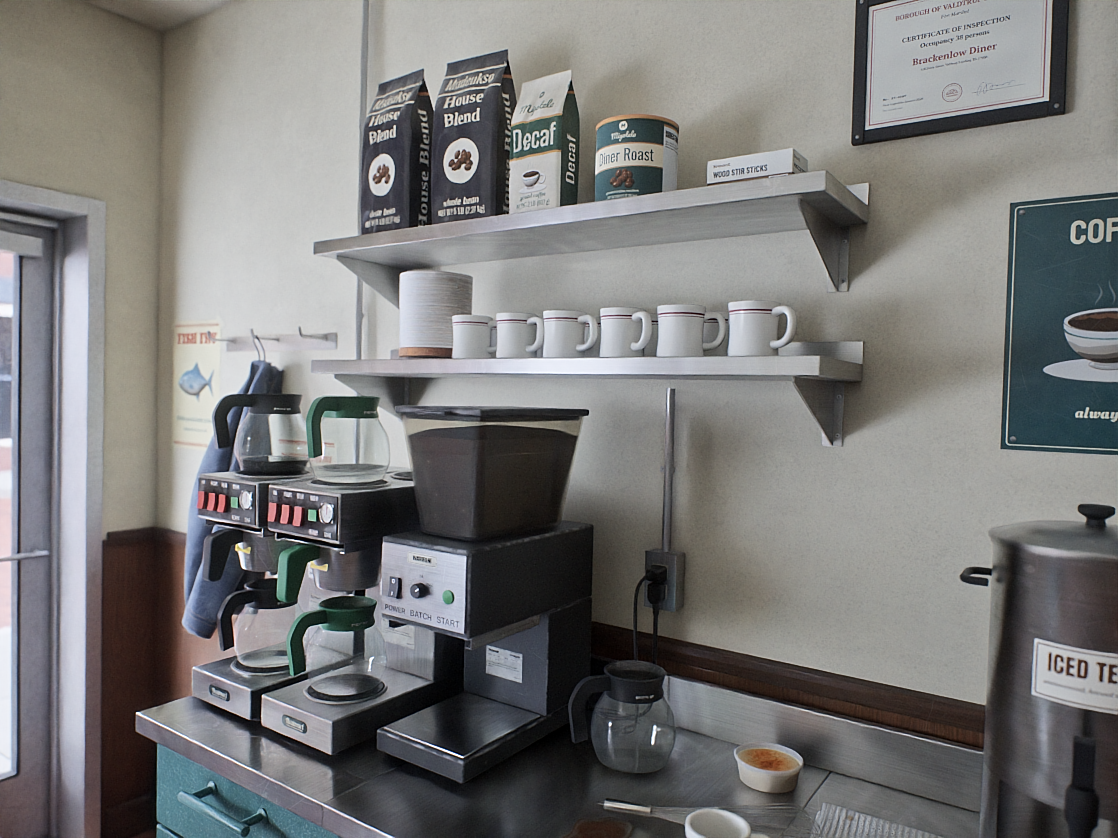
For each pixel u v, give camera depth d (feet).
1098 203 3.954
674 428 5.329
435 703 5.282
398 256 6.113
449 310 5.594
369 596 5.596
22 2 7.785
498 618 4.475
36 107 7.927
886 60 4.502
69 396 8.606
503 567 4.495
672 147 4.821
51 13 8.003
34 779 8.740
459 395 6.428
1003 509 4.221
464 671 5.288
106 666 8.700
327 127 7.337
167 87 8.907
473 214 5.611
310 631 5.972
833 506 4.732
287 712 4.798
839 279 4.688
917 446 4.463
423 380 6.657
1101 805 3.069
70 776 8.678
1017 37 4.129
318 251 6.100
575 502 5.789
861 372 4.592
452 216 5.688
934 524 4.415
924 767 4.332
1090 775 2.916
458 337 5.414
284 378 7.729
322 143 7.379
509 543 4.541
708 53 5.166
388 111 6.029
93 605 8.521
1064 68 3.999
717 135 5.135
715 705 5.034
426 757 4.428
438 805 4.129
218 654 8.414
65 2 8.105
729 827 3.535
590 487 5.715
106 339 8.576
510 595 4.559
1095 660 3.074
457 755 4.339
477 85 5.624
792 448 4.871
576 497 5.784
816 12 4.764
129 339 8.779
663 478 5.379
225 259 8.282
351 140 7.149
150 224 8.922
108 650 8.712
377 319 6.971
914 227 4.462
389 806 4.105
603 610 5.660
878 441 4.583
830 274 4.557
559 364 4.818
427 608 4.423
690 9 5.236
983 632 4.278
